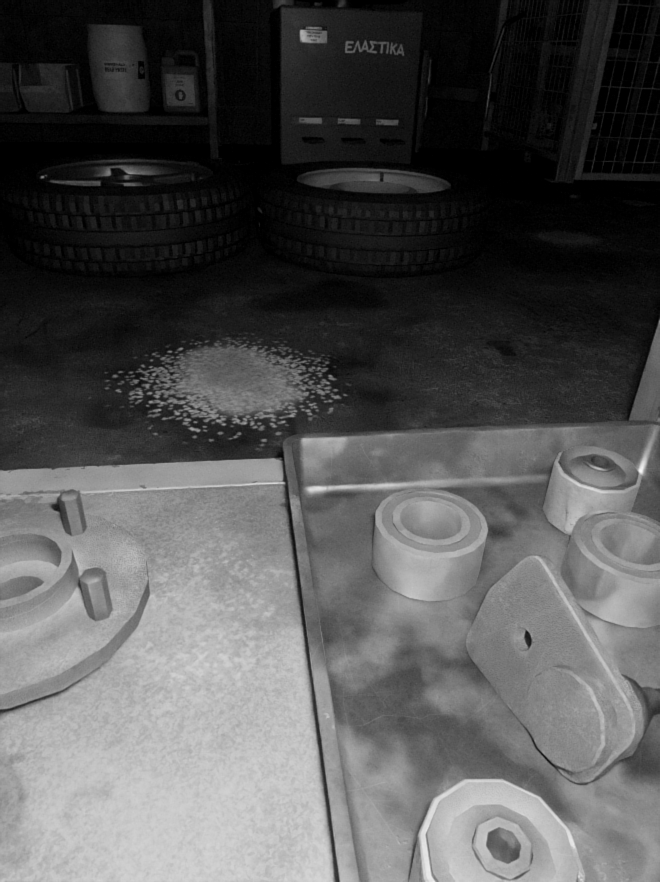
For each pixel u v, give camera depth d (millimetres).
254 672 359
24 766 307
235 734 326
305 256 1600
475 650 361
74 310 1351
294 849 279
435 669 360
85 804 293
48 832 282
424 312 1408
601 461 460
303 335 1273
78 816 288
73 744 318
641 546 420
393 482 506
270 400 1033
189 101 3234
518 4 3499
